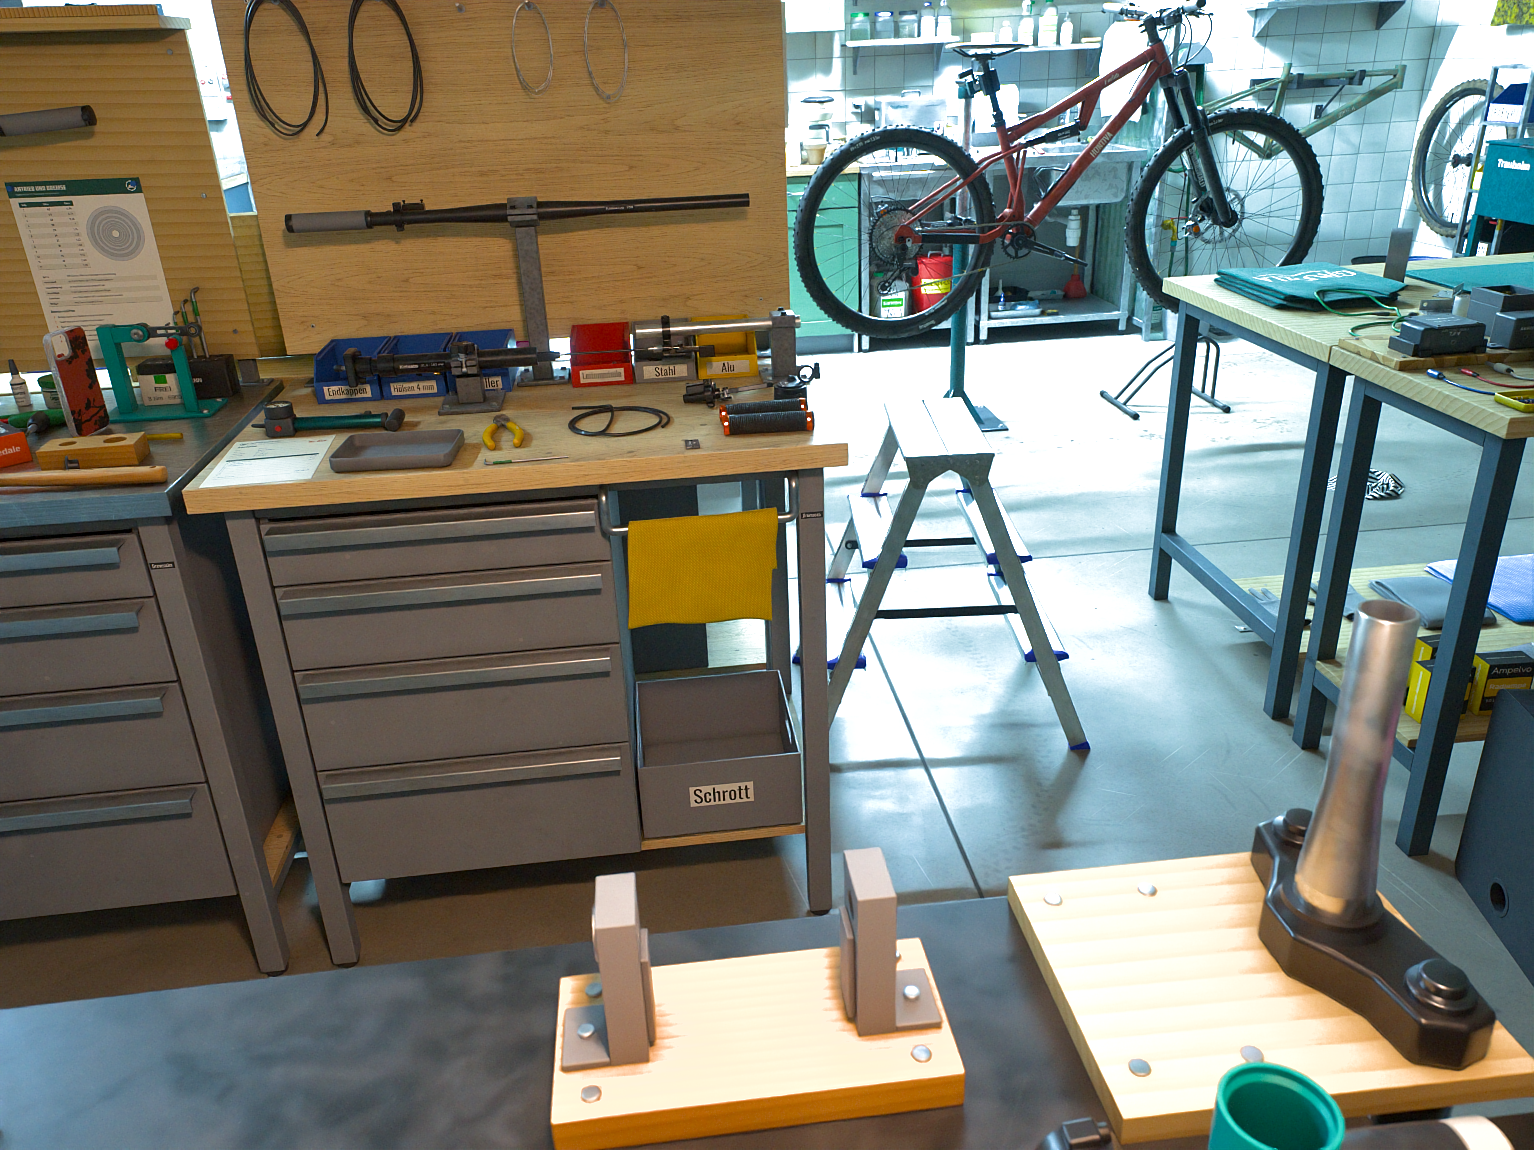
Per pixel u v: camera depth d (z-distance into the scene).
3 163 1.929
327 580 1.729
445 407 1.899
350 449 1.730
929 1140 0.588
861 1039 0.618
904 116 5.759
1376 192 6.456
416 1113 0.616
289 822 2.128
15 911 1.897
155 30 1.877
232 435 1.875
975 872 2.183
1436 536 3.516
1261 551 3.467
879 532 2.531
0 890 1.878
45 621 1.671
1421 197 6.107
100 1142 0.609
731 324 1.970
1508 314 2.086
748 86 2.018
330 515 1.944
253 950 2.072
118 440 1.744
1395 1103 0.592
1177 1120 0.579
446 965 0.715
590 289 2.126
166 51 1.890
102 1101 0.633
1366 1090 0.586
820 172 4.016
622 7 1.948
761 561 1.752
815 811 1.996
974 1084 0.618
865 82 5.928
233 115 5.672
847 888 0.615
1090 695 2.751
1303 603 2.511
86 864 1.877
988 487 2.332
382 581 1.740
